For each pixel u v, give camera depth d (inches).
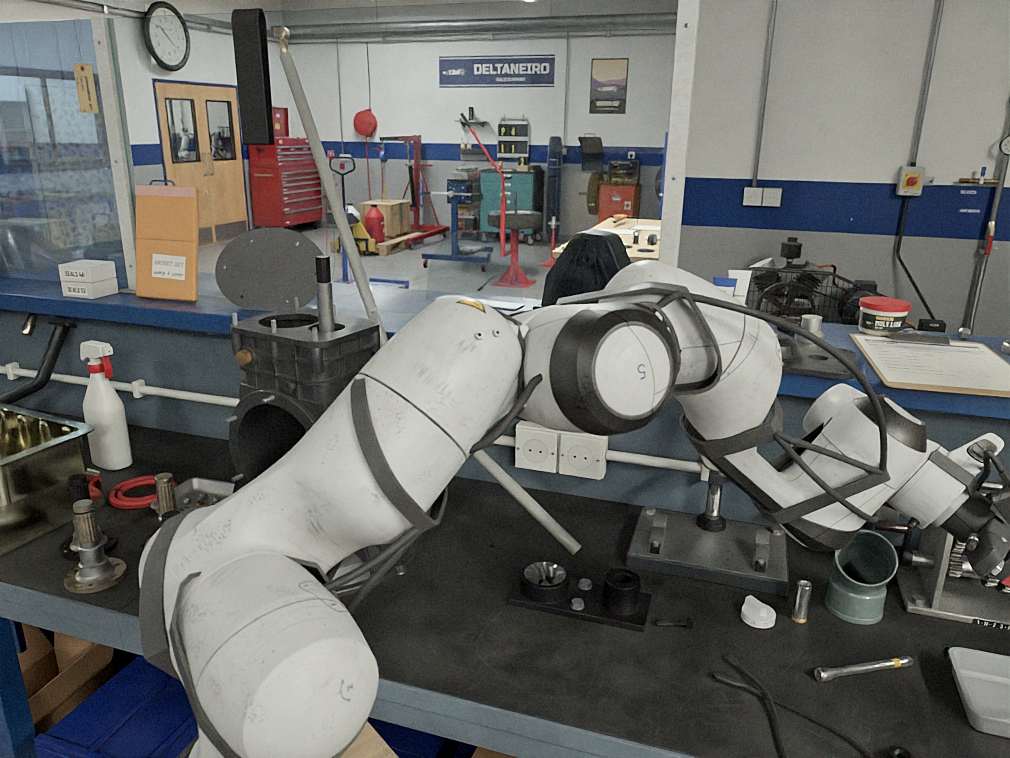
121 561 50.10
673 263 52.79
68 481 50.36
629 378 22.02
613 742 36.47
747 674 40.35
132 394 72.65
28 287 70.06
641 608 45.63
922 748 36.07
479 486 61.92
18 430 57.83
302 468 21.41
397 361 22.31
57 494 54.18
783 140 146.59
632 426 22.78
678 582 49.12
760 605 45.10
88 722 51.83
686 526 53.84
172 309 62.37
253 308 62.25
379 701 40.69
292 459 21.86
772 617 44.80
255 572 20.45
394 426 21.47
